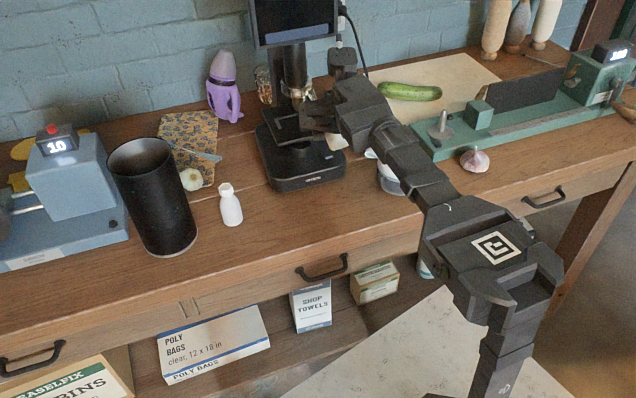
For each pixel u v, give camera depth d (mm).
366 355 783
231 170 965
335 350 1378
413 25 1265
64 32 964
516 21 1262
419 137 991
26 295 737
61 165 758
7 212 740
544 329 1614
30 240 788
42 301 727
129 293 735
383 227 845
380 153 536
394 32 1258
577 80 1039
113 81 1070
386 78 1241
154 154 755
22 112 1041
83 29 974
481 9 1311
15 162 1007
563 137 1020
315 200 889
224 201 806
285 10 700
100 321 738
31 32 942
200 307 882
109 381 1179
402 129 544
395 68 1283
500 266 392
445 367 762
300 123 718
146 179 667
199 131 1070
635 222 1986
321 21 733
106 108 1107
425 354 781
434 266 420
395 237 962
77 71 1026
